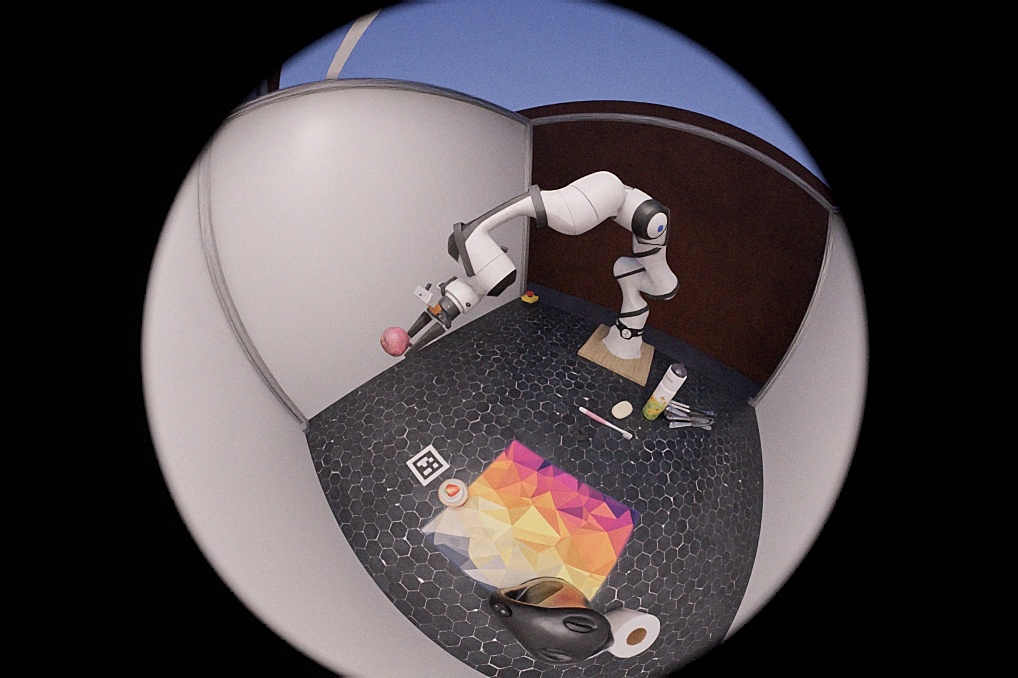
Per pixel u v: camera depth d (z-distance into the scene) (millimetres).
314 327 467
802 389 213
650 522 323
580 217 351
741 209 932
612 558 273
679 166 1196
